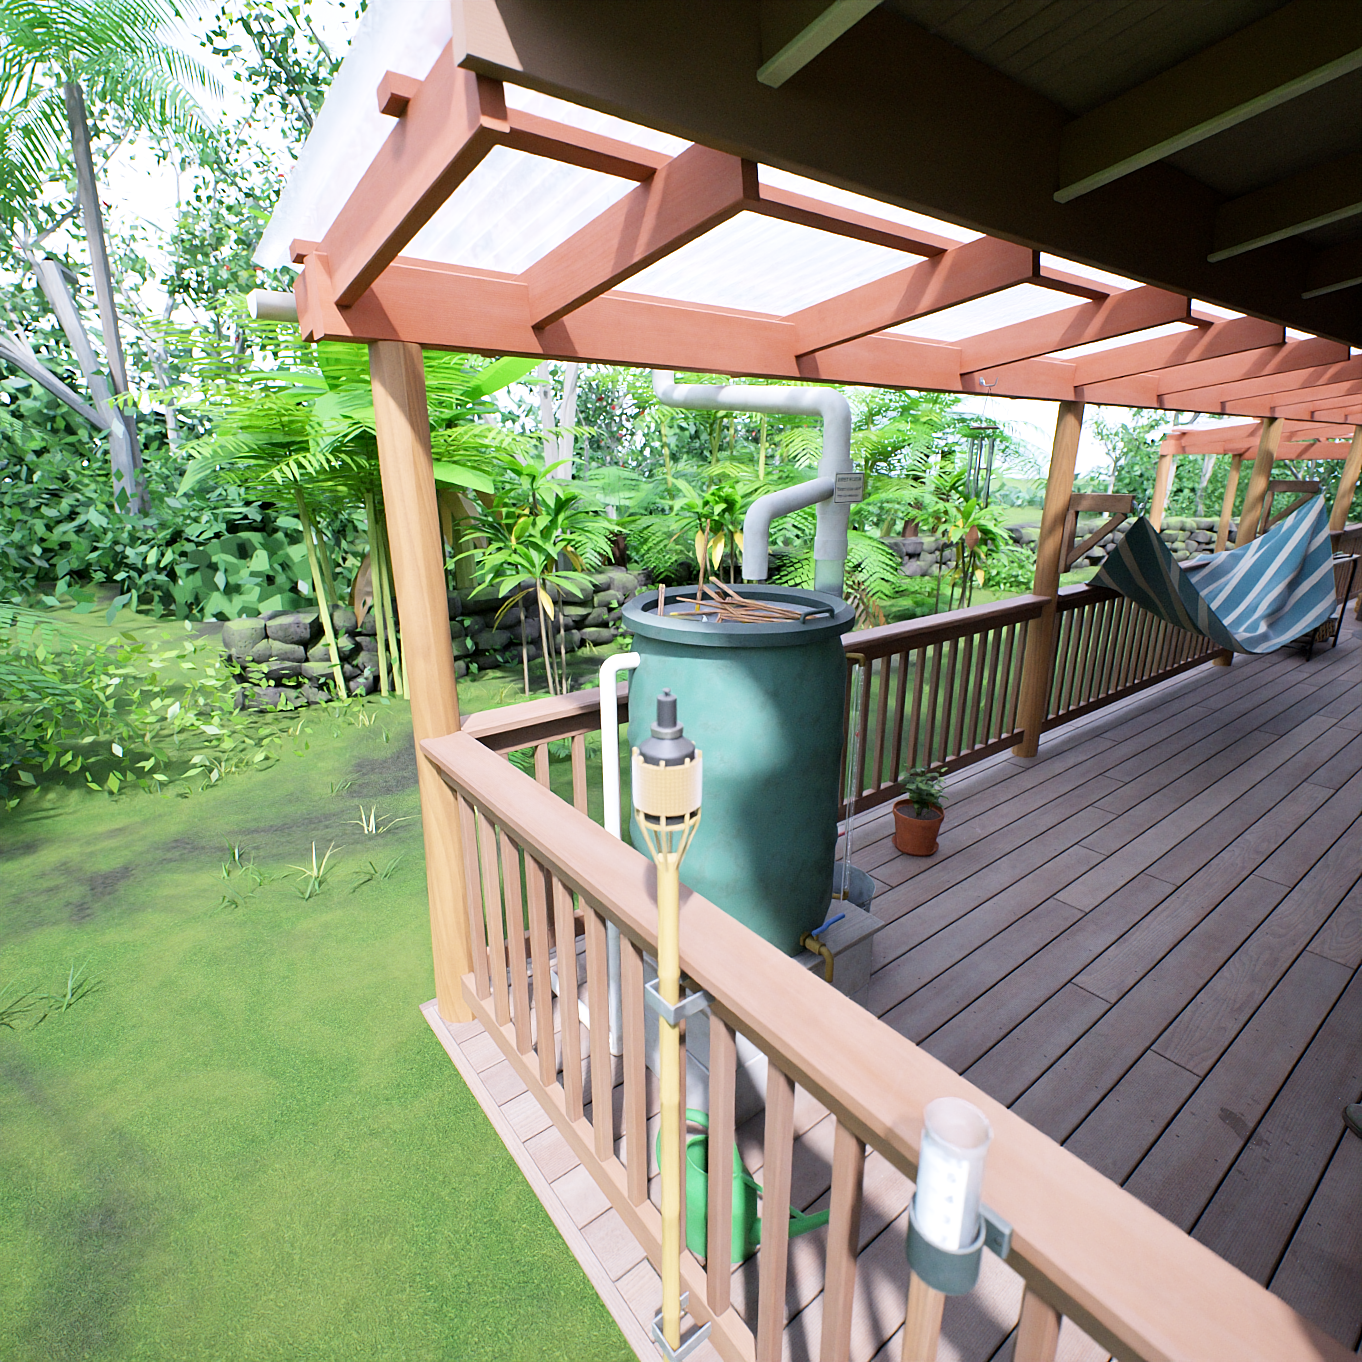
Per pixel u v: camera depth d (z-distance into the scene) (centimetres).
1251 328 315.6
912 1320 96.2
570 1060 172.1
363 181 141.5
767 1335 124.7
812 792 183.7
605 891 132.6
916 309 217.7
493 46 99.5
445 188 120.3
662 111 116.1
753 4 121.7
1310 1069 215.0
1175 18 152.7
